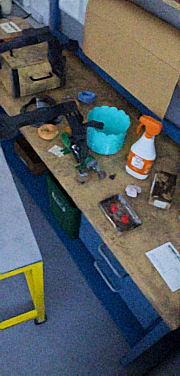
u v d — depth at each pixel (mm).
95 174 1211
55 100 1503
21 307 1696
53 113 1021
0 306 1688
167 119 1412
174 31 987
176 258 1003
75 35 1778
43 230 2027
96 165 1181
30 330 1625
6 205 1151
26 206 2138
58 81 1518
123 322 1530
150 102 1123
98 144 1248
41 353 1559
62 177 1182
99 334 1649
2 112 2401
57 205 1722
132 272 957
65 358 1556
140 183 1206
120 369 1549
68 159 1250
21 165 2142
